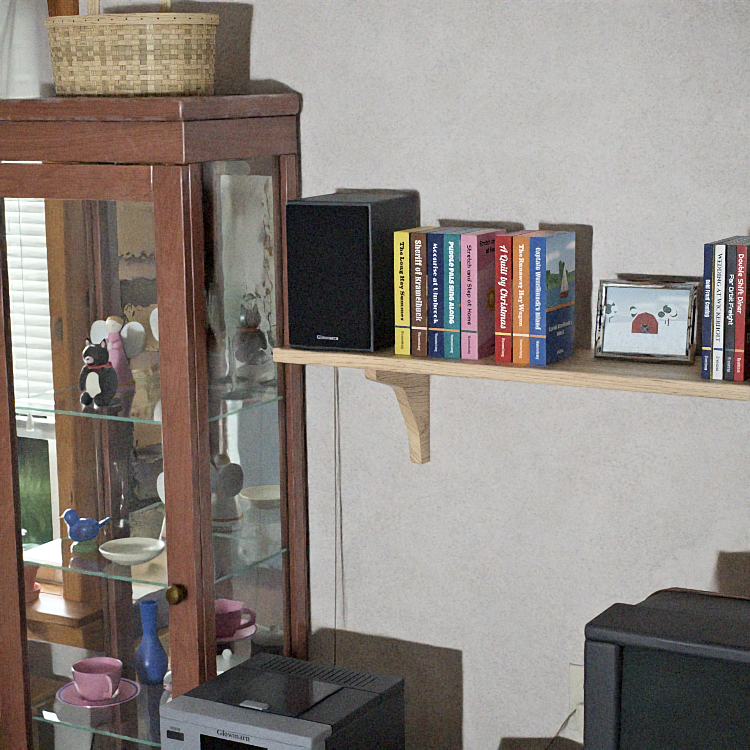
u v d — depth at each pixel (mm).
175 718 2568
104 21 2722
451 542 2883
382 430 2915
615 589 2746
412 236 2619
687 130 2563
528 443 2781
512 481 2807
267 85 2916
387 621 2973
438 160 2778
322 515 3004
